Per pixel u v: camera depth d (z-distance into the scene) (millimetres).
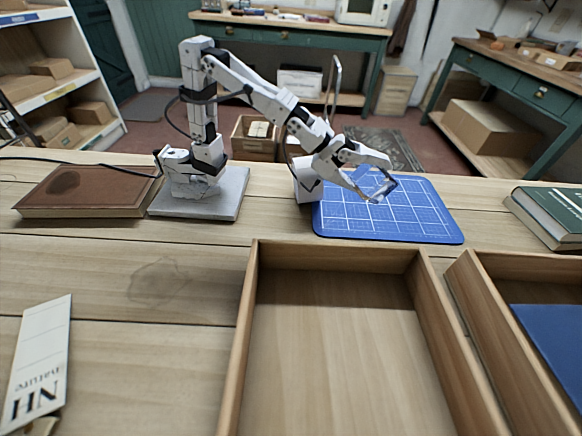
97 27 2424
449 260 426
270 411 255
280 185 546
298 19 2387
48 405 242
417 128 2912
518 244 465
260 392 266
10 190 476
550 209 469
